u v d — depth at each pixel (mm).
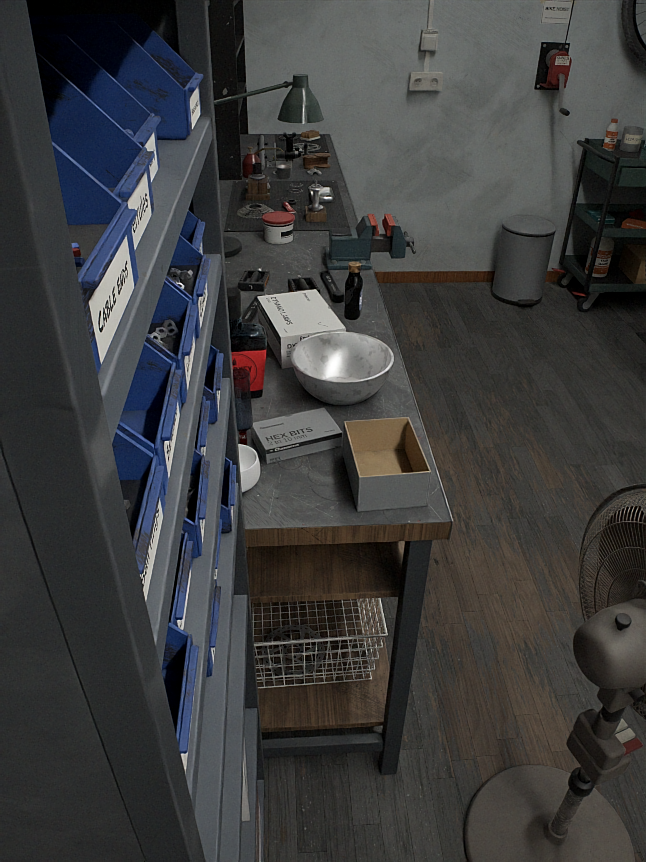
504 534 2291
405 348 3345
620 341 3451
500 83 3403
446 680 1826
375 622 1774
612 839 1457
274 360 1546
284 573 1314
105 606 279
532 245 3567
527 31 3267
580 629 1002
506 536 2283
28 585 269
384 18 3199
